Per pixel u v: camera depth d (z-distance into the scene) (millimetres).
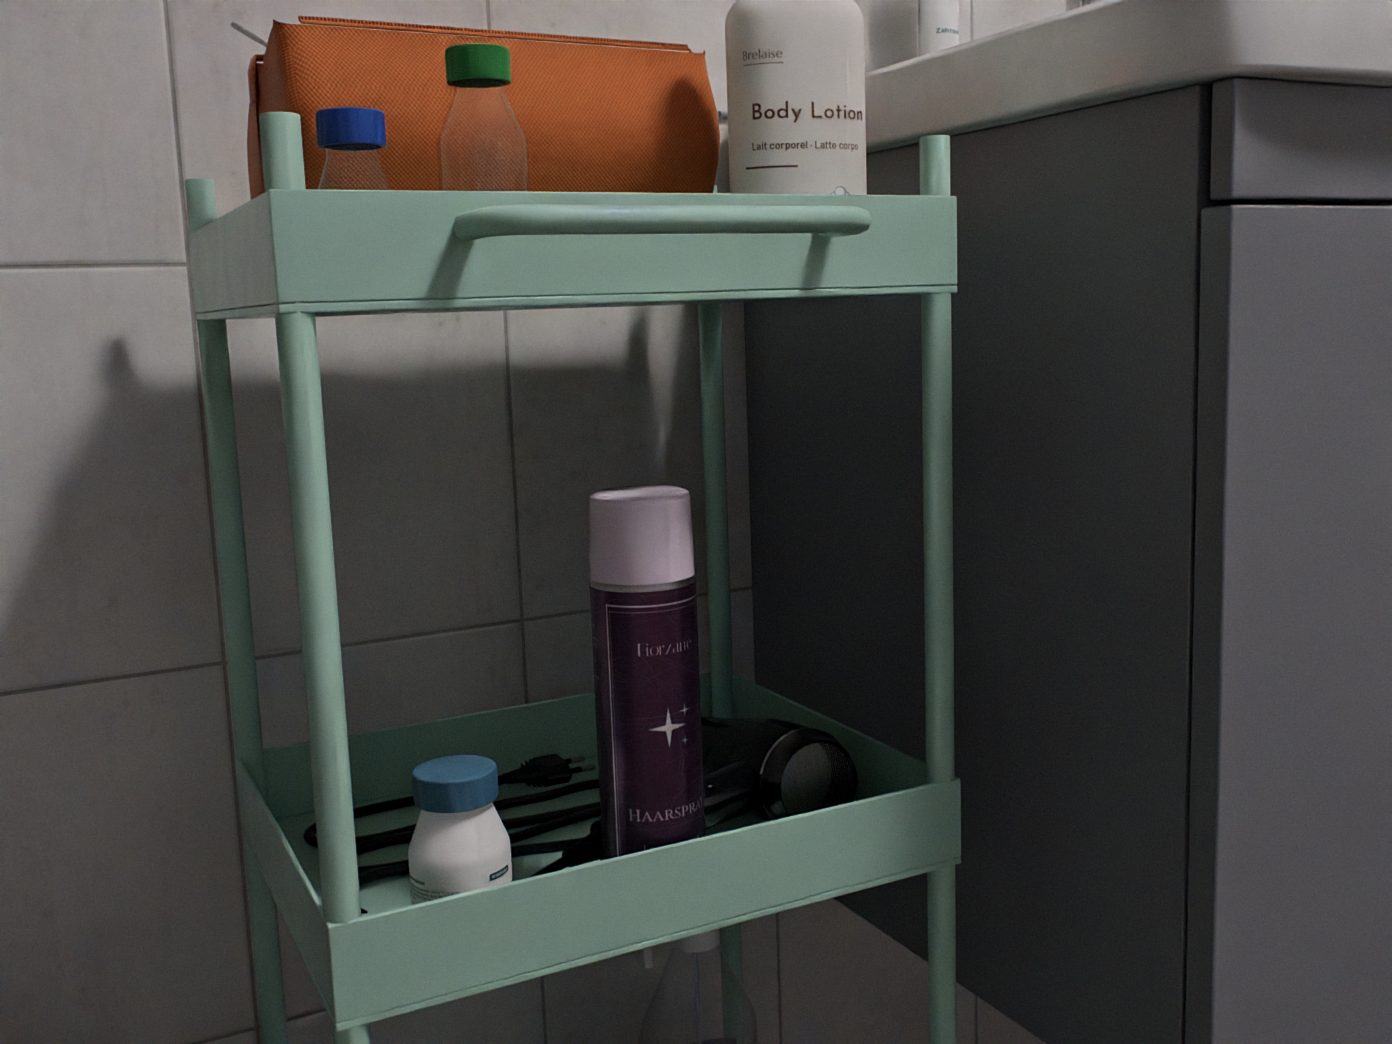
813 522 934
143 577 824
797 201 640
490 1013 966
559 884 623
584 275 594
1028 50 676
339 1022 583
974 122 721
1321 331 628
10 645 794
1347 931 689
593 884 631
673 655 645
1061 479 707
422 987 598
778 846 677
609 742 654
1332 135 617
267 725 869
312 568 555
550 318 926
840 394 888
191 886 859
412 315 882
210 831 860
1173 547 642
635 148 721
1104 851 705
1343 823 678
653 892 647
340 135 571
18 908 813
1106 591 685
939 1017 744
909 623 843
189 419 826
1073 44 648
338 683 566
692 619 654
